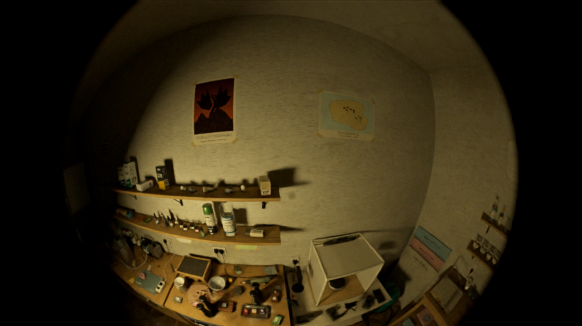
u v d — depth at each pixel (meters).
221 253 0.947
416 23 0.262
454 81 0.478
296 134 0.828
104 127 0.533
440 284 0.388
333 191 0.944
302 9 0.520
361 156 0.907
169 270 0.737
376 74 0.770
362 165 0.924
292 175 0.886
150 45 0.454
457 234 0.576
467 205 0.527
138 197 0.786
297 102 0.782
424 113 0.883
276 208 0.929
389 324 0.577
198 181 0.828
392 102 0.833
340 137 0.856
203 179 0.829
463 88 0.397
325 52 0.708
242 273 0.929
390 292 0.851
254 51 0.667
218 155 0.806
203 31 0.553
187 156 0.780
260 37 0.640
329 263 0.760
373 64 0.747
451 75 0.481
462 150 0.611
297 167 0.877
